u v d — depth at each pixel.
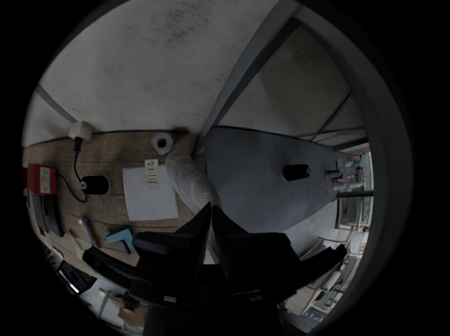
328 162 0.590
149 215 0.298
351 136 0.421
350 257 1.387
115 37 0.051
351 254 1.454
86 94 0.114
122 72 0.116
